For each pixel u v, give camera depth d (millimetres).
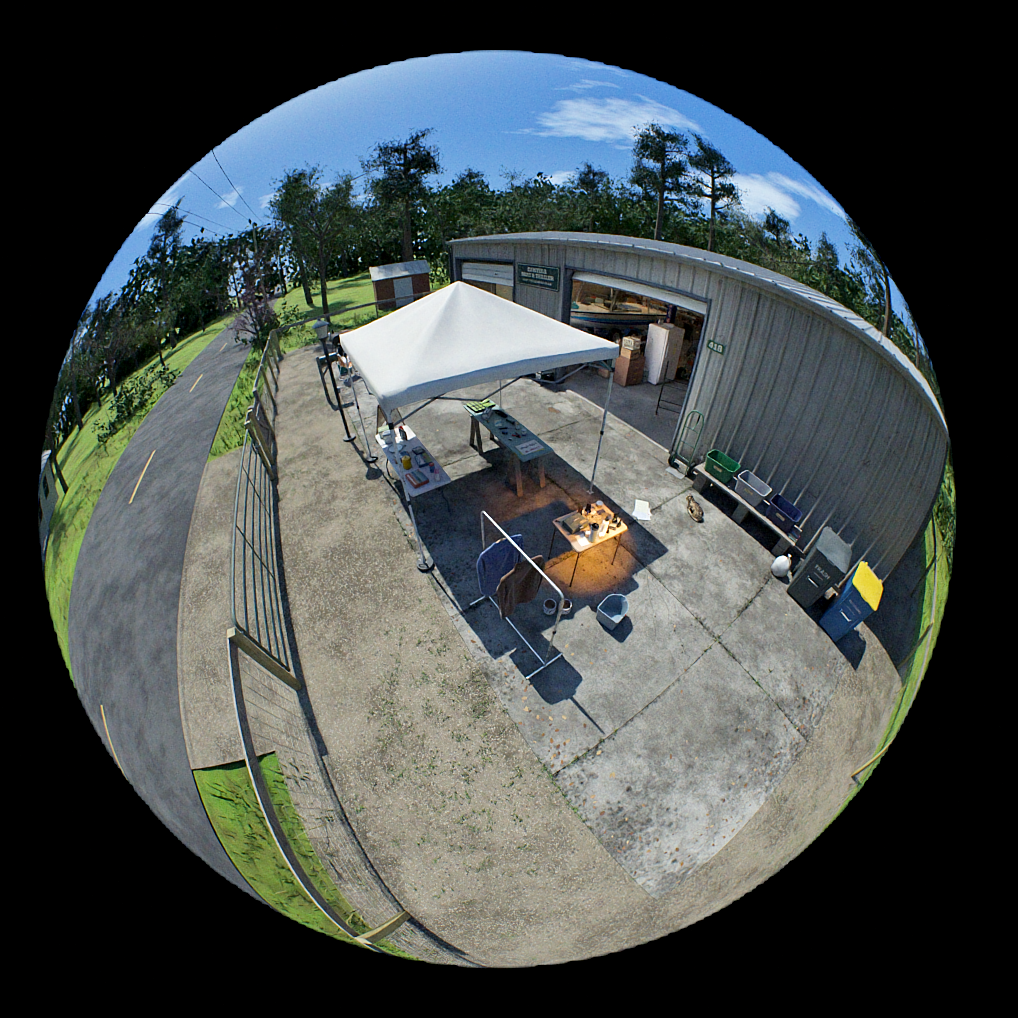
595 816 2262
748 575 4149
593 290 14207
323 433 7147
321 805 2245
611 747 2765
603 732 2888
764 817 1746
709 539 4686
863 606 2575
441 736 2913
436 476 4529
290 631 3690
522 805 2400
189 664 3122
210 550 4609
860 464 2930
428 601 4083
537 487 5604
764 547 4503
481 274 9891
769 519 4349
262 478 6010
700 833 1890
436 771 2648
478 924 1367
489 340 3407
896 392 1961
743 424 4667
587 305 10617
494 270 9223
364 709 3075
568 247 6193
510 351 3359
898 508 2394
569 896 1617
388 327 3980
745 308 3753
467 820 2293
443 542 4775
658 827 2065
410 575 4367
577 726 2958
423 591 4189
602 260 5624
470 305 3614
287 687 3158
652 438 6741
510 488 5594
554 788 2512
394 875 1783
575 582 4250
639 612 3884
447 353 3231
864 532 3084
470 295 3679
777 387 3861
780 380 3769
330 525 5037
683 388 8854
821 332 2817
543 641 3678
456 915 1459
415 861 1935
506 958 811
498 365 3205
